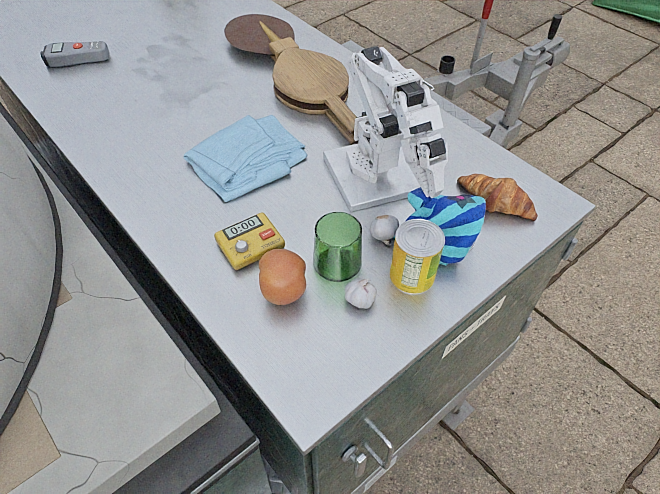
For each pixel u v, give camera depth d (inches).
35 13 56.38
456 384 46.72
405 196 39.69
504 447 67.39
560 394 71.82
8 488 27.11
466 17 133.69
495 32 129.30
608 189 96.08
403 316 33.47
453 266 35.94
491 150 43.31
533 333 77.62
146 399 30.09
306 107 45.96
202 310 33.68
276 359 31.58
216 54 51.86
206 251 36.64
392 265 34.13
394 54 123.27
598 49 124.68
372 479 47.31
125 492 28.86
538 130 106.31
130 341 32.38
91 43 50.42
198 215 38.72
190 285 34.87
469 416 69.86
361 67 34.88
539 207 39.38
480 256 36.49
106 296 34.40
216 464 29.82
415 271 32.61
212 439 30.63
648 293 82.11
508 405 70.82
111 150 43.07
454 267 35.89
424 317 33.44
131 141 43.78
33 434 28.80
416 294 34.51
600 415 70.06
